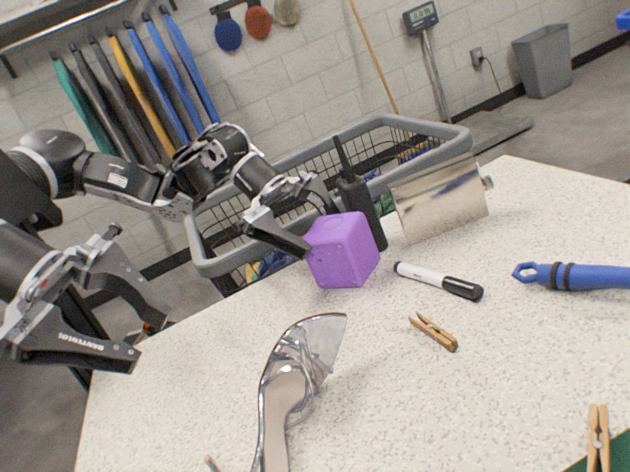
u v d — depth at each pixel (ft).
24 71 9.605
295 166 5.213
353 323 1.991
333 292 2.253
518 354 1.530
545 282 1.701
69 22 8.692
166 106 9.179
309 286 2.382
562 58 11.959
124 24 8.836
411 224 2.281
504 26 12.355
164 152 10.829
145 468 1.712
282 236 2.138
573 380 1.375
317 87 11.410
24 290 1.243
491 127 11.138
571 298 1.654
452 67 12.264
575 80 12.566
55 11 9.280
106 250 1.467
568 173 2.391
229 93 10.870
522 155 9.896
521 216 2.214
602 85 11.568
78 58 8.519
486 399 1.430
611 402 1.274
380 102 11.974
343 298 2.179
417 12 11.242
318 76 11.342
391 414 1.513
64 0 8.668
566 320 1.577
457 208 2.270
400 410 1.514
